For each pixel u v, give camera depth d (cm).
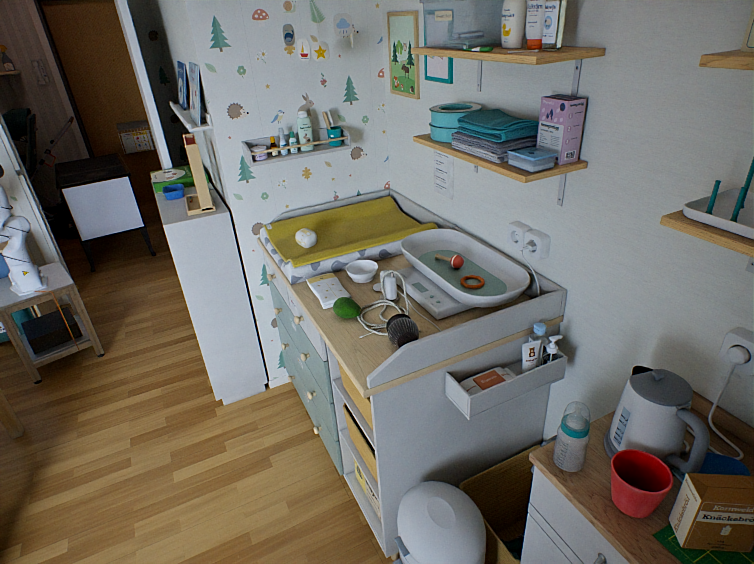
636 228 123.6
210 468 223.1
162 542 192.8
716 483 86.5
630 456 100.0
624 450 99.6
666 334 124.0
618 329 137.7
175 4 202.5
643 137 115.2
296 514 199.9
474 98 168.1
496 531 186.3
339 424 187.5
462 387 137.7
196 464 225.6
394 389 137.2
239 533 194.1
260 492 210.2
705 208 93.2
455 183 192.9
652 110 111.4
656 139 112.4
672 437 99.1
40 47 450.9
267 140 209.7
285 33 172.9
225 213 215.0
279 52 198.2
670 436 98.9
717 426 115.6
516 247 163.4
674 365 124.3
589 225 137.1
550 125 129.5
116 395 271.2
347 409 181.5
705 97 100.4
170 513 203.9
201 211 215.0
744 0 89.8
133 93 510.1
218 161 213.0
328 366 177.7
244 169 212.0
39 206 335.0
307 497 206.6
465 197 189.2
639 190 119.9
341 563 181.1
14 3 430.4
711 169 103.1
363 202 233.5
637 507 94.3
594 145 128.4
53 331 286.8
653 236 119.8
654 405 97.1
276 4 190.4
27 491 218.1
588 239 138.8
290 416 248.8
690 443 111.8
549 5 113.7
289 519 198.1
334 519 196.9
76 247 458.3
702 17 96.9
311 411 225.0
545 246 152.9
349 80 215.8
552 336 144.9
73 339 295.9
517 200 162.0
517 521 190.5
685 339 119.5
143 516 203.5
